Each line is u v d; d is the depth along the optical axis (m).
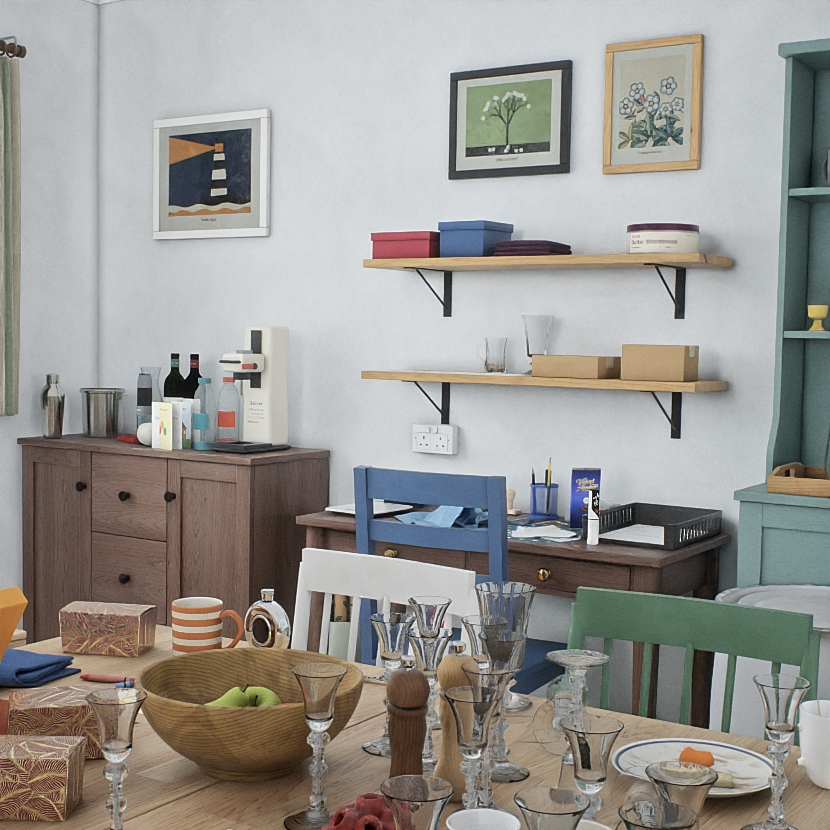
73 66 4.617
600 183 3.643
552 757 1.626
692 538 3.267
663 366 3.335
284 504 4.018
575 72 3.669
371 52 4.051
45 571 4.411
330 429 4.209
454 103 3.868
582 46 3.654
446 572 2.217
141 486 4.128
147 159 4.603
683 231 3.315
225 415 4.201
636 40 3.563
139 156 4.624
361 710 1.814
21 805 1.383
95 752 1.582
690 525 3.246
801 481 2.924
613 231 3.628
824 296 3.278
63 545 4.354
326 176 4.170
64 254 4.628
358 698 1.548
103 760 1.584
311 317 4.231
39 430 4.574
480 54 3.836
